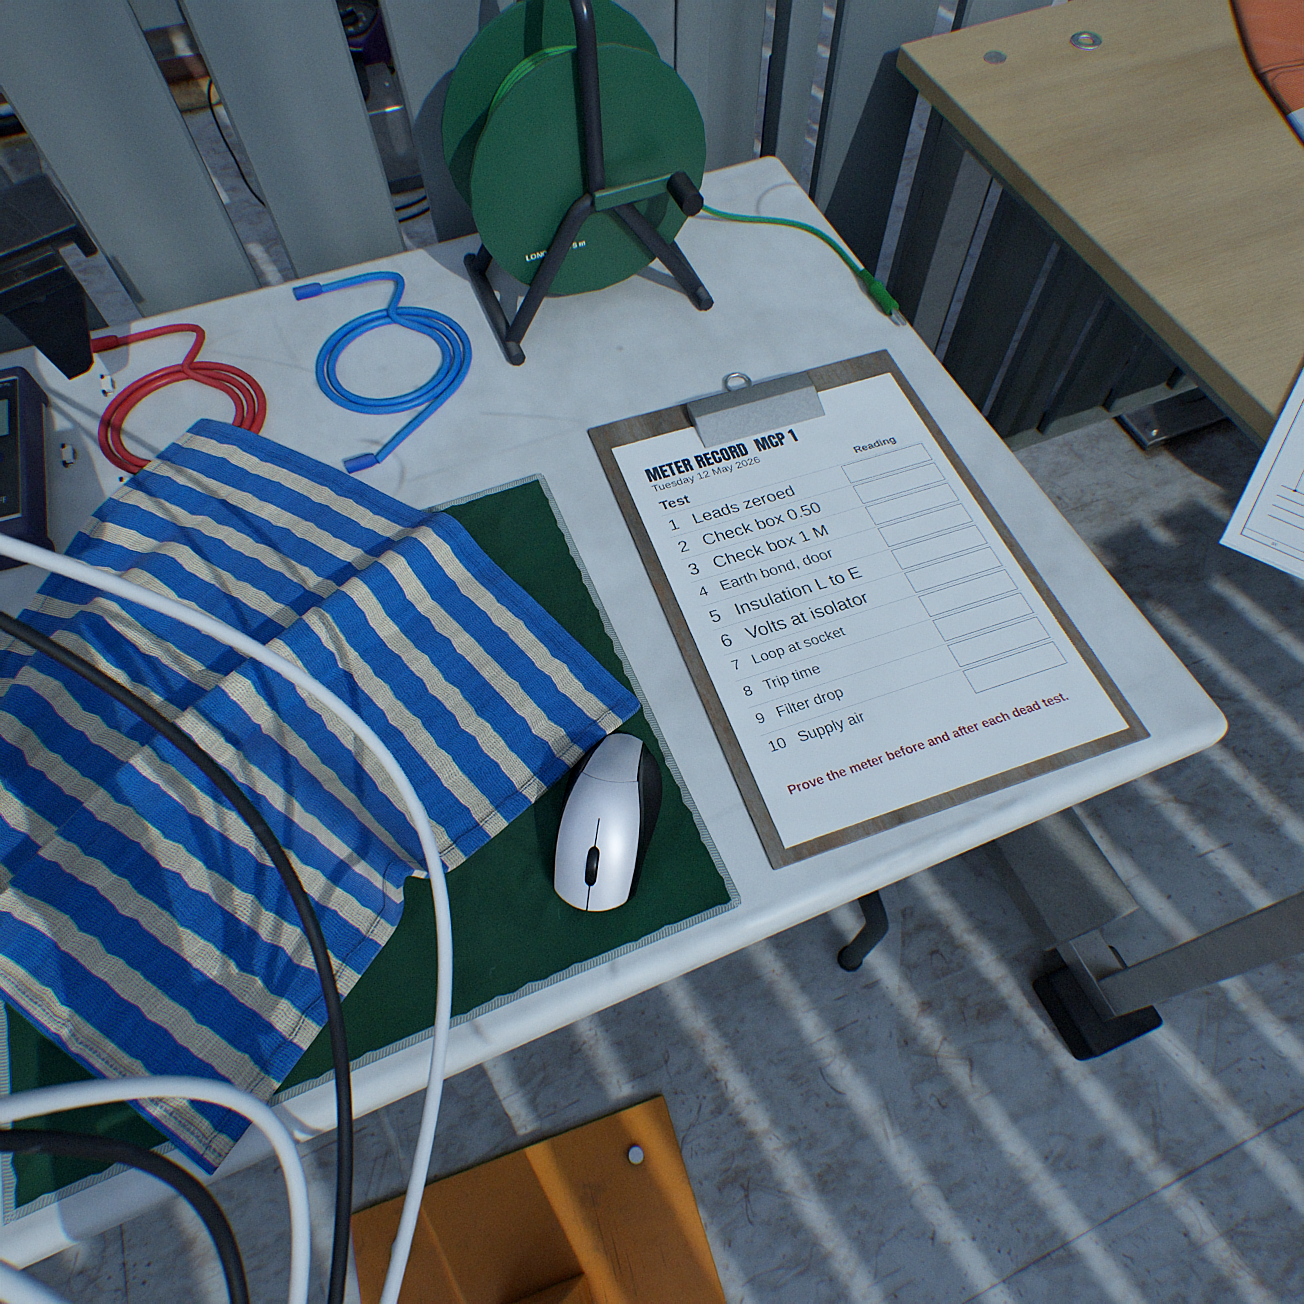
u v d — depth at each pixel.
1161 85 0.728
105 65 0.580
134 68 0.586
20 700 0.496
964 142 0.787
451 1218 1.028
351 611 0.532
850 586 0.564
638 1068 1.113
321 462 0.617
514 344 0.661
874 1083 1.103
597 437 0.628
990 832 0.496
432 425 0.639
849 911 1.204
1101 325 1.237
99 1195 0.412
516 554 0.582
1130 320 1.252
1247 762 1.304
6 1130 0.199
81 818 0.459
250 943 0.460
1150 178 0.671
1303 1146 1.069
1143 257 0.628
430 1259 1.010
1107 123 0.705
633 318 0.691
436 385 0.653
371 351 0.675
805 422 0.631
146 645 0.546
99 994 0.449
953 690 0.527
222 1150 0.416
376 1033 0.442
